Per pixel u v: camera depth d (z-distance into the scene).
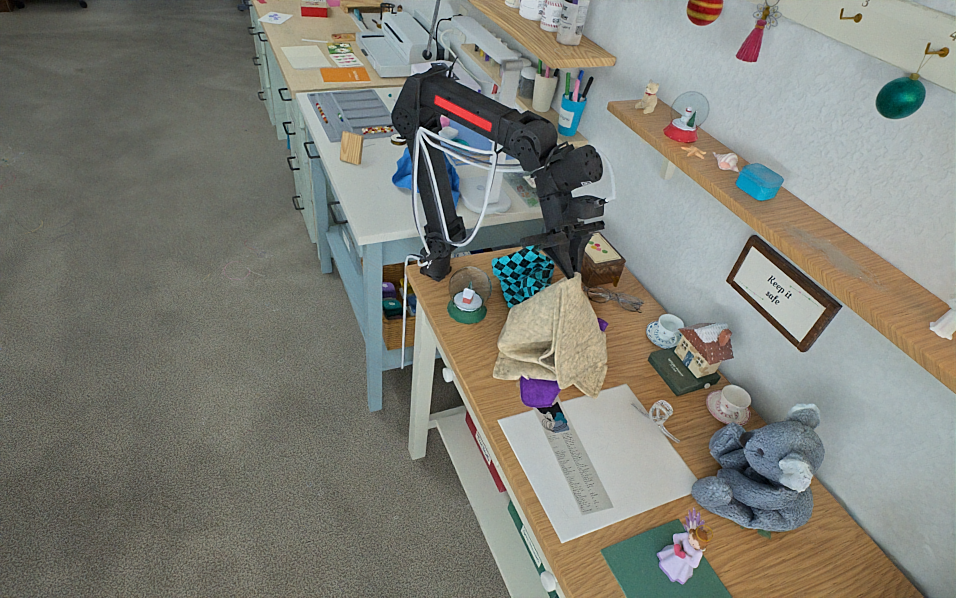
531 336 1.056
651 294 1.326
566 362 1.036
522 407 1.028
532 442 0.975
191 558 1.494
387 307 1.860
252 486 1.659
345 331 2.149
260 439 1.775
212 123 3.202
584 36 1.354
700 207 1.130
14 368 1.866
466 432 1.643
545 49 1.256
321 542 1.563
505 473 0.944
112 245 2.361
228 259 2.375
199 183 2.757
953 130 0.712
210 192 2.712
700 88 1.070
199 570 1.474
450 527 1.635
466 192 1.496
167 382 1.892
